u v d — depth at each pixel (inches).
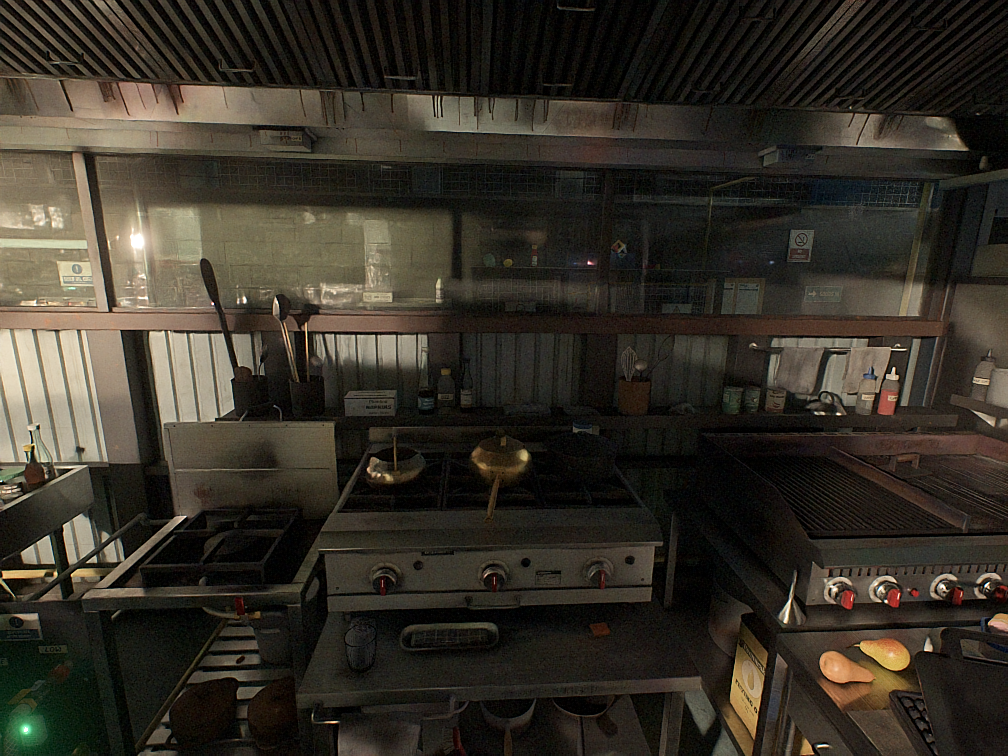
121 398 83.60
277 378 84.68
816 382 95.62
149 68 61.66
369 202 169.56
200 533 59.53
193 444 65.50
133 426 84.79
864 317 91.06
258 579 55.83
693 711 74.57
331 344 87.53
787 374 88.36
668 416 83.21
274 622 70.75
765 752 58.56
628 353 82.92
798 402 96.29
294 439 66.25
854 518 61.16
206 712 61.06
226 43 57.66
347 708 74.03
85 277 168.45
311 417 78.99
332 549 50.97
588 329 86.07
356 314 84.38
